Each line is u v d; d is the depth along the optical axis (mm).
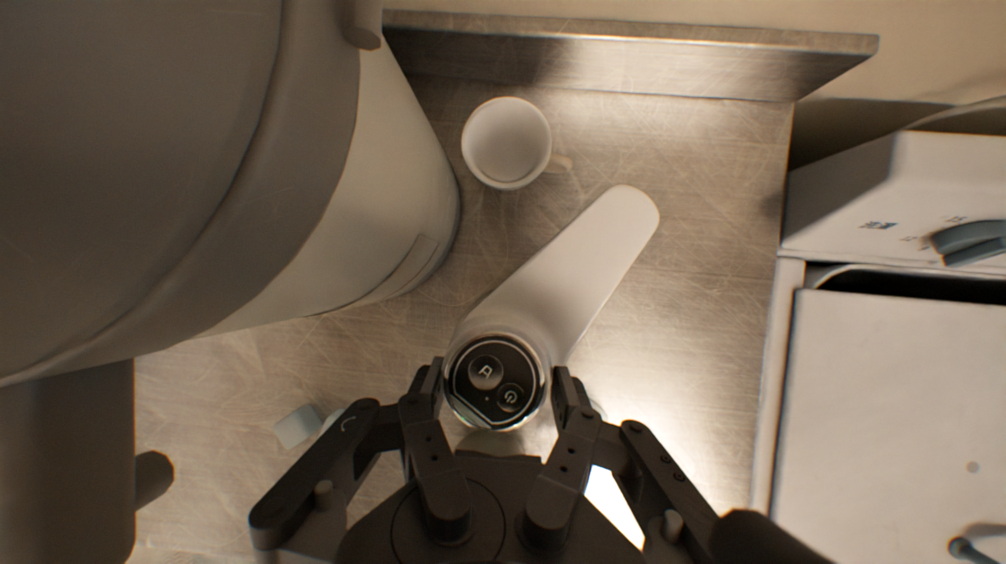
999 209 256
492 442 293
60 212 50
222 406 342
